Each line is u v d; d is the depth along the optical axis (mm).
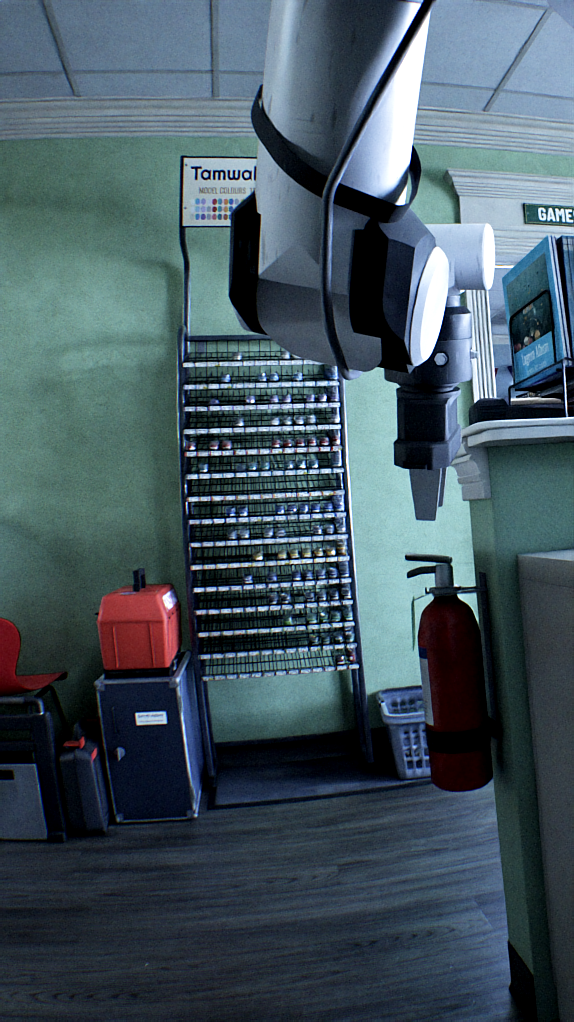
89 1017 1008
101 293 2745
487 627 1251
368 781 2447
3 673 1969
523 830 1138
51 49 2358
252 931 1411
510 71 3007
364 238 405
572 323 1230
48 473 2564
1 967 1109
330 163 379
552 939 1088
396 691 2863
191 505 2710
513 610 1201
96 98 2733
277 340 485
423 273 447
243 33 2516
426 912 1524
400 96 384
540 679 1120
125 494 2660
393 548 2987
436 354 708
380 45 360
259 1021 1073
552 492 1260
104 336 2725
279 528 2543
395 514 3014
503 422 1134
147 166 2886
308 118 368
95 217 2779
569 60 2956
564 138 3527
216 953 1303
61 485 2576
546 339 1281
